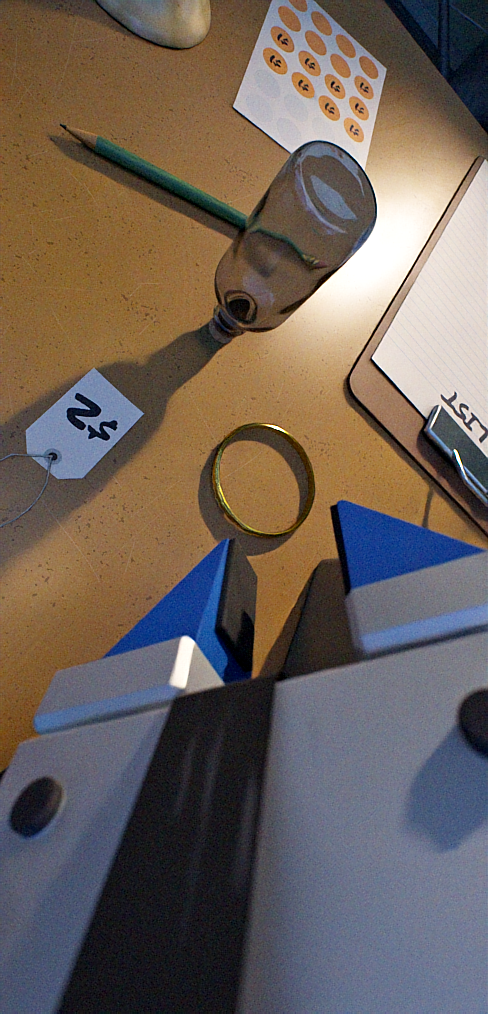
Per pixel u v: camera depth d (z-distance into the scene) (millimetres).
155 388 217
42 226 202
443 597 57
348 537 85
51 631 182
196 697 53
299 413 257
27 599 179
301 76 297
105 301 211
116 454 204
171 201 236
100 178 218
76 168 213
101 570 194
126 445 207
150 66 241
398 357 298
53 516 188
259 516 235
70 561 189
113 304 213
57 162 209
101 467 200
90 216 213
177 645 71
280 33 293
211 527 222
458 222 356
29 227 199
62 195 208
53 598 184
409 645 56
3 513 179
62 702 71
